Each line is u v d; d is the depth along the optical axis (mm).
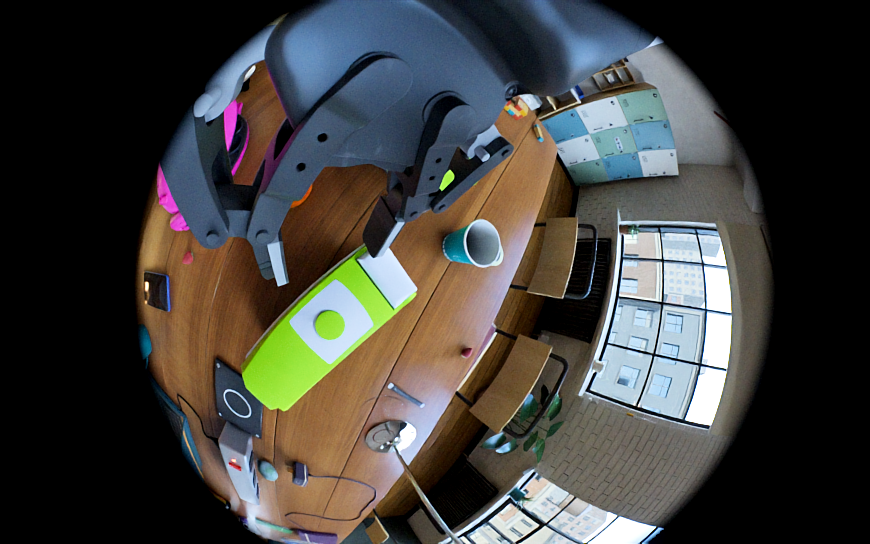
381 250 108
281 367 123
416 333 344
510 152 75
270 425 165
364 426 289
